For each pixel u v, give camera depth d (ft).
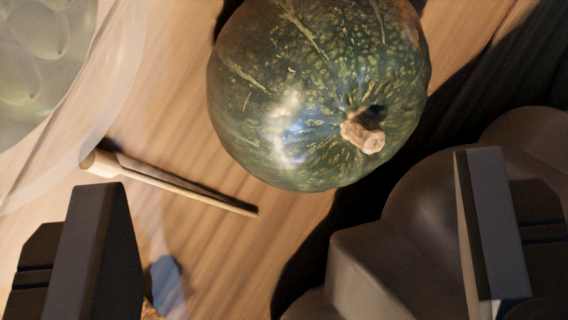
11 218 1.435
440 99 1.711
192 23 1.431
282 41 1.352
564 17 1.760
